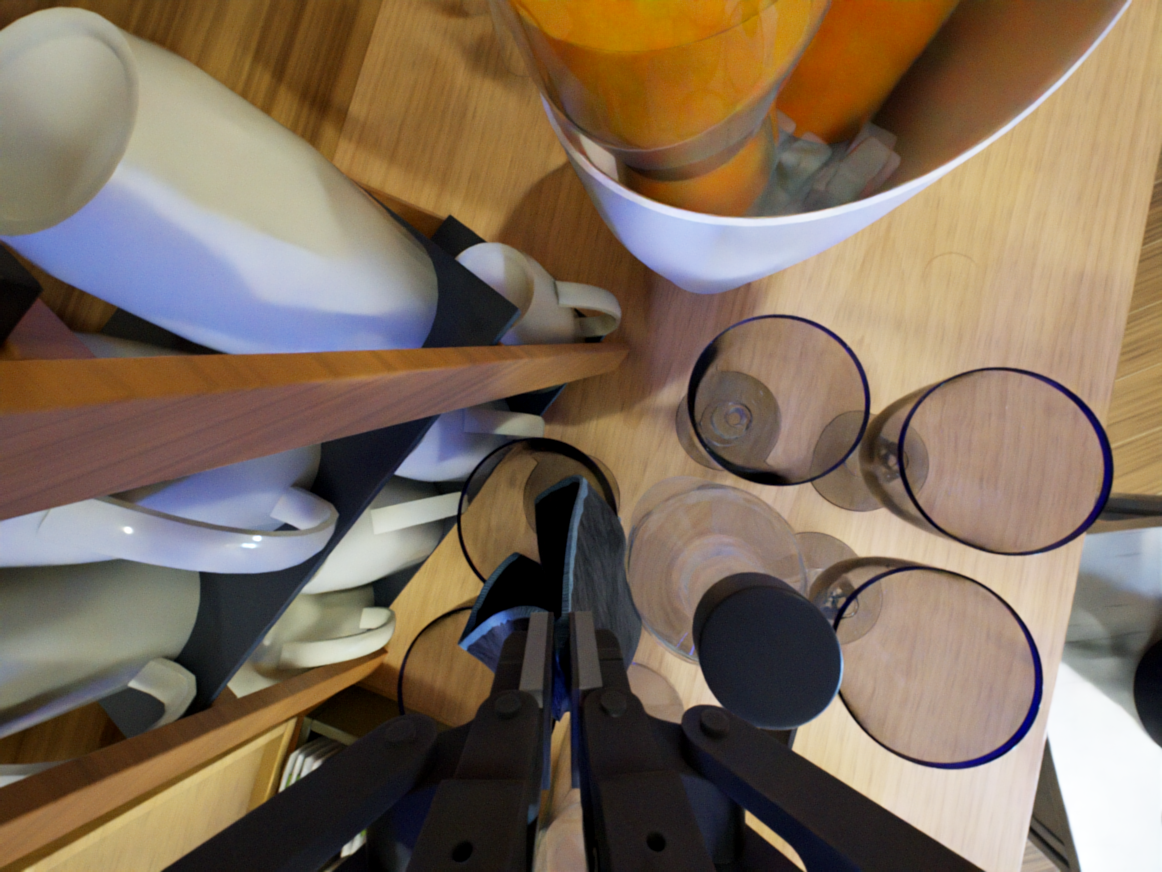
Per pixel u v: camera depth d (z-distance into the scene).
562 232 0.393
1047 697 0.307
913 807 0.312
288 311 0.129
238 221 0.107
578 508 0.186
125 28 0.266
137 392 0.067
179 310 0.114
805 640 0.121
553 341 0.260
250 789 0.314
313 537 0.159
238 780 0.303
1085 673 0.467
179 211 0.097
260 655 0.243
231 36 0.322
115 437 0.068
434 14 0.434
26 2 0.228
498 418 0.262
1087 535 0.480
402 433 0.186
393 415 0.130
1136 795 0.451
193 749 0.171
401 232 0.171
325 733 0.319
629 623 0.206
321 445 0.191
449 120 0.420
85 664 0.156
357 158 0.431
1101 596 0.472
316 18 0.381
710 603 0.130
